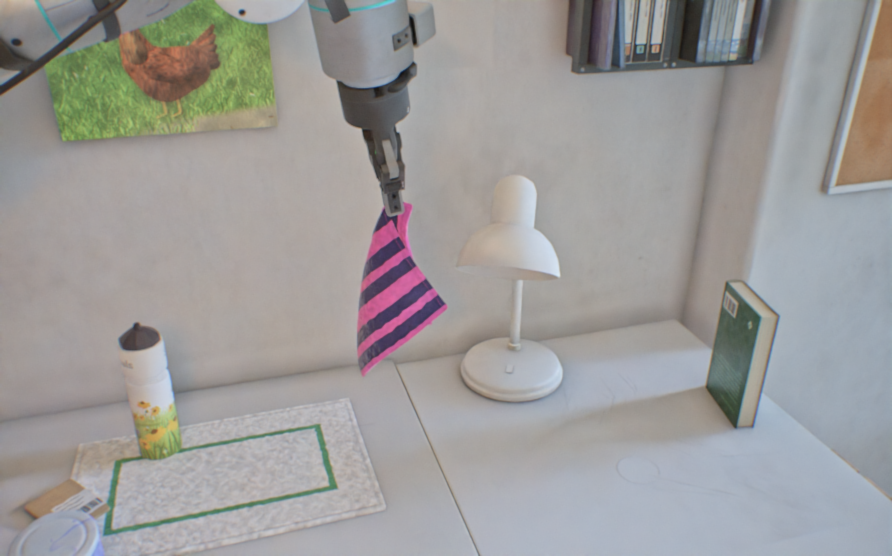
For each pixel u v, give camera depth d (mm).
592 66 1160
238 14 652
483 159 1275
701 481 1090
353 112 773
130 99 1047
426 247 1316
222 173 1152
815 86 1222
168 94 1059
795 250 1370
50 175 1078
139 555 954
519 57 1214
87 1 680
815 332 1484
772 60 1223
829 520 1021
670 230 1463
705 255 1469
